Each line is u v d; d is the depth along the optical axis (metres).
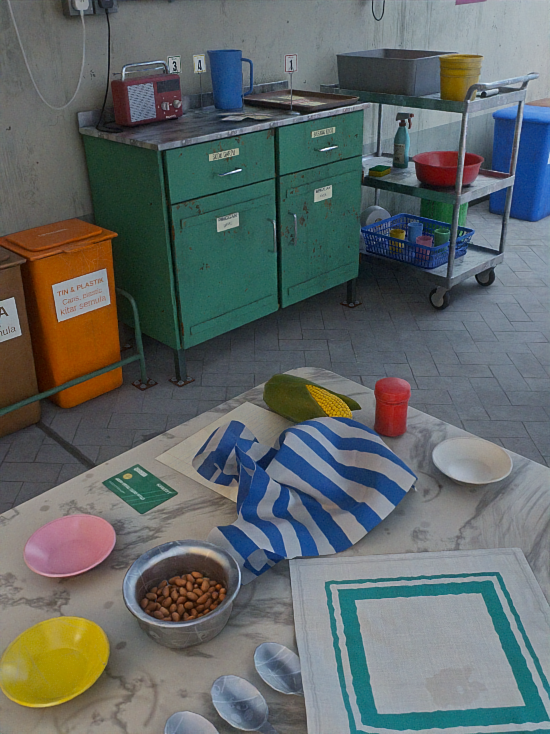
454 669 0.629
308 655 0.641
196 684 0.624
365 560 0.749
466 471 0.874
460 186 2.823
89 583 0.732
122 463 0.913
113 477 0.886
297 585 0.721
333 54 3.243
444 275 3.092
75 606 0.706
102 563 0.757
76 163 2.541
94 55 2.455
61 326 2.341
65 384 2.381
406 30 3.536
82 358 2.448
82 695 0.618
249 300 2.701
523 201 4.189
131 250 2.537
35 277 2.225
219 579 0.705
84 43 2.356
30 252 2.205
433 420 0.983
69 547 0.774
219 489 0.861
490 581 0.719
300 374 1.106
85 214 2.633
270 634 0.670
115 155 2.395
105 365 2.531
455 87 2.772
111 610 0.700
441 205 3.674
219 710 0.591
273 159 2.548
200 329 2.565
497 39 4.110
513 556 0.749
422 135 3.913
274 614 0.691
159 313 2.551
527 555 0.752
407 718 0.589
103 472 0.898
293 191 2.664
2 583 0.735
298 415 0.952
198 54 2.744
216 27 2.760
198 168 2.329
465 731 0.578
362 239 3.539
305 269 2.868
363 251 3.386
